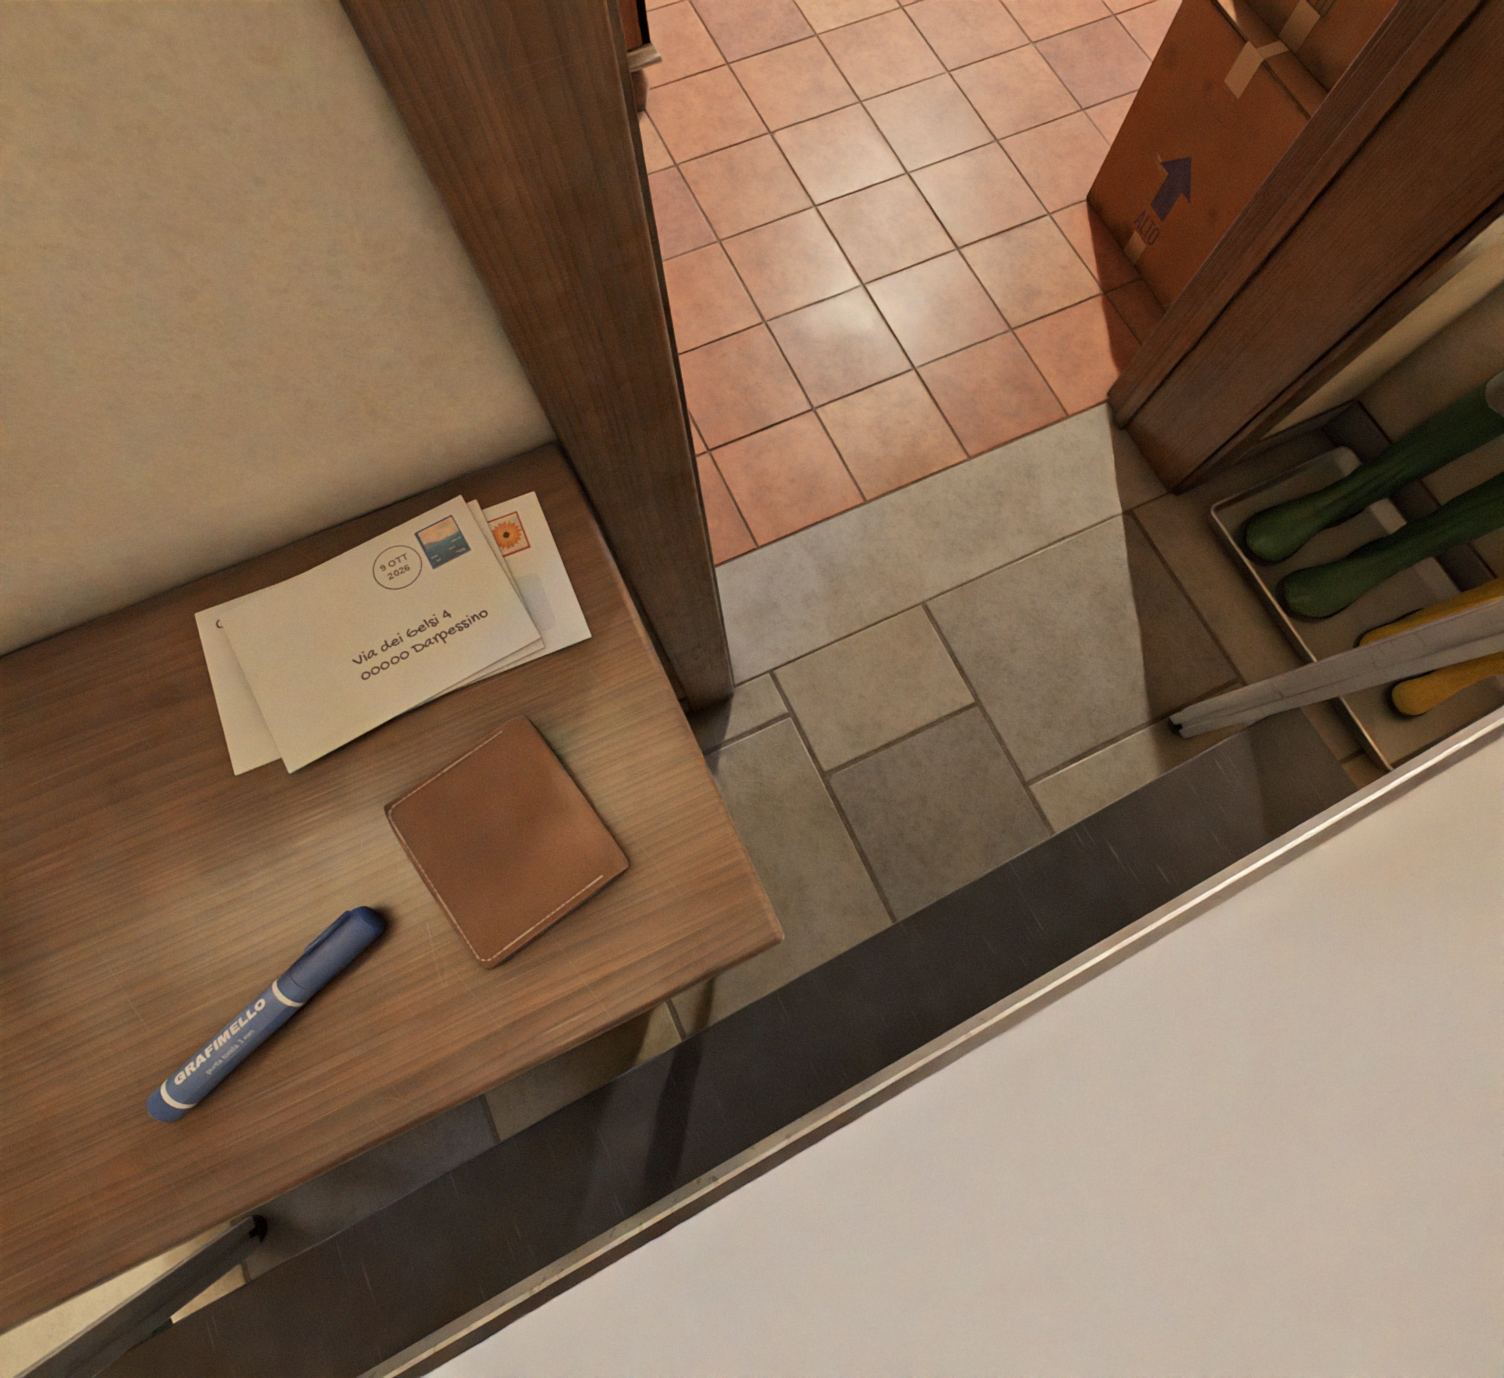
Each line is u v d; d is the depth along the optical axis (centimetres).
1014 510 134.0
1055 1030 24.4
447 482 42.8
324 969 33.6
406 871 36.5
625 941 35.8
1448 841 23.1
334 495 39.7
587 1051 109.0
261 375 31.2
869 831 118.3
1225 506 133.9
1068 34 165.6
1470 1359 9.2
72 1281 31.7
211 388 30.7
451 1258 81.8
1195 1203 13.9
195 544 38.5
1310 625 129.0
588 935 35.9
